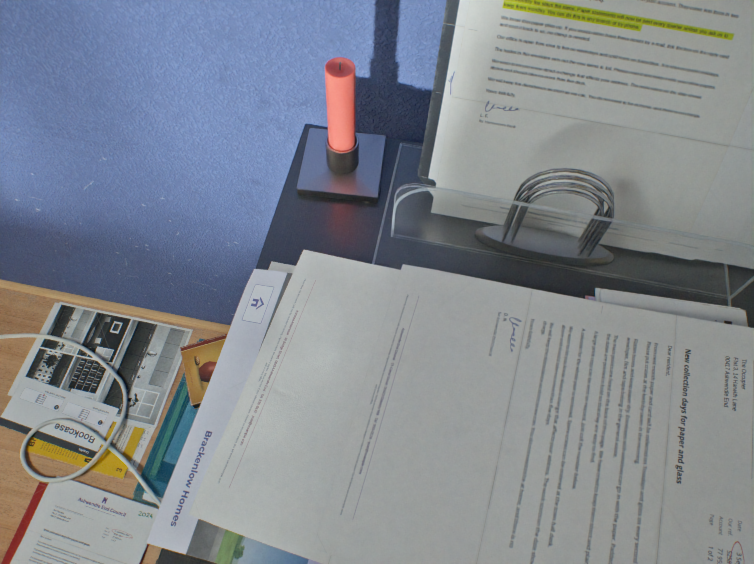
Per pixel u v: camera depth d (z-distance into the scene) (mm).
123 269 1087
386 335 430
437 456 383
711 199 464
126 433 1122
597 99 437
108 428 1123
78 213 936
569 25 414
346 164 508
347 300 449
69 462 1092
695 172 454
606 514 354
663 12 400
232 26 561
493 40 427
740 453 359
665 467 362
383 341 428
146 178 813
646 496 356
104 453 1102
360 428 399
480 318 428
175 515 387
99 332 1218
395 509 371
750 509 342
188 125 699
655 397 384
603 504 357
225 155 736
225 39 576
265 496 385
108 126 729
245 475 393
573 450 374
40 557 1010
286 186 520
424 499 371
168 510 389
